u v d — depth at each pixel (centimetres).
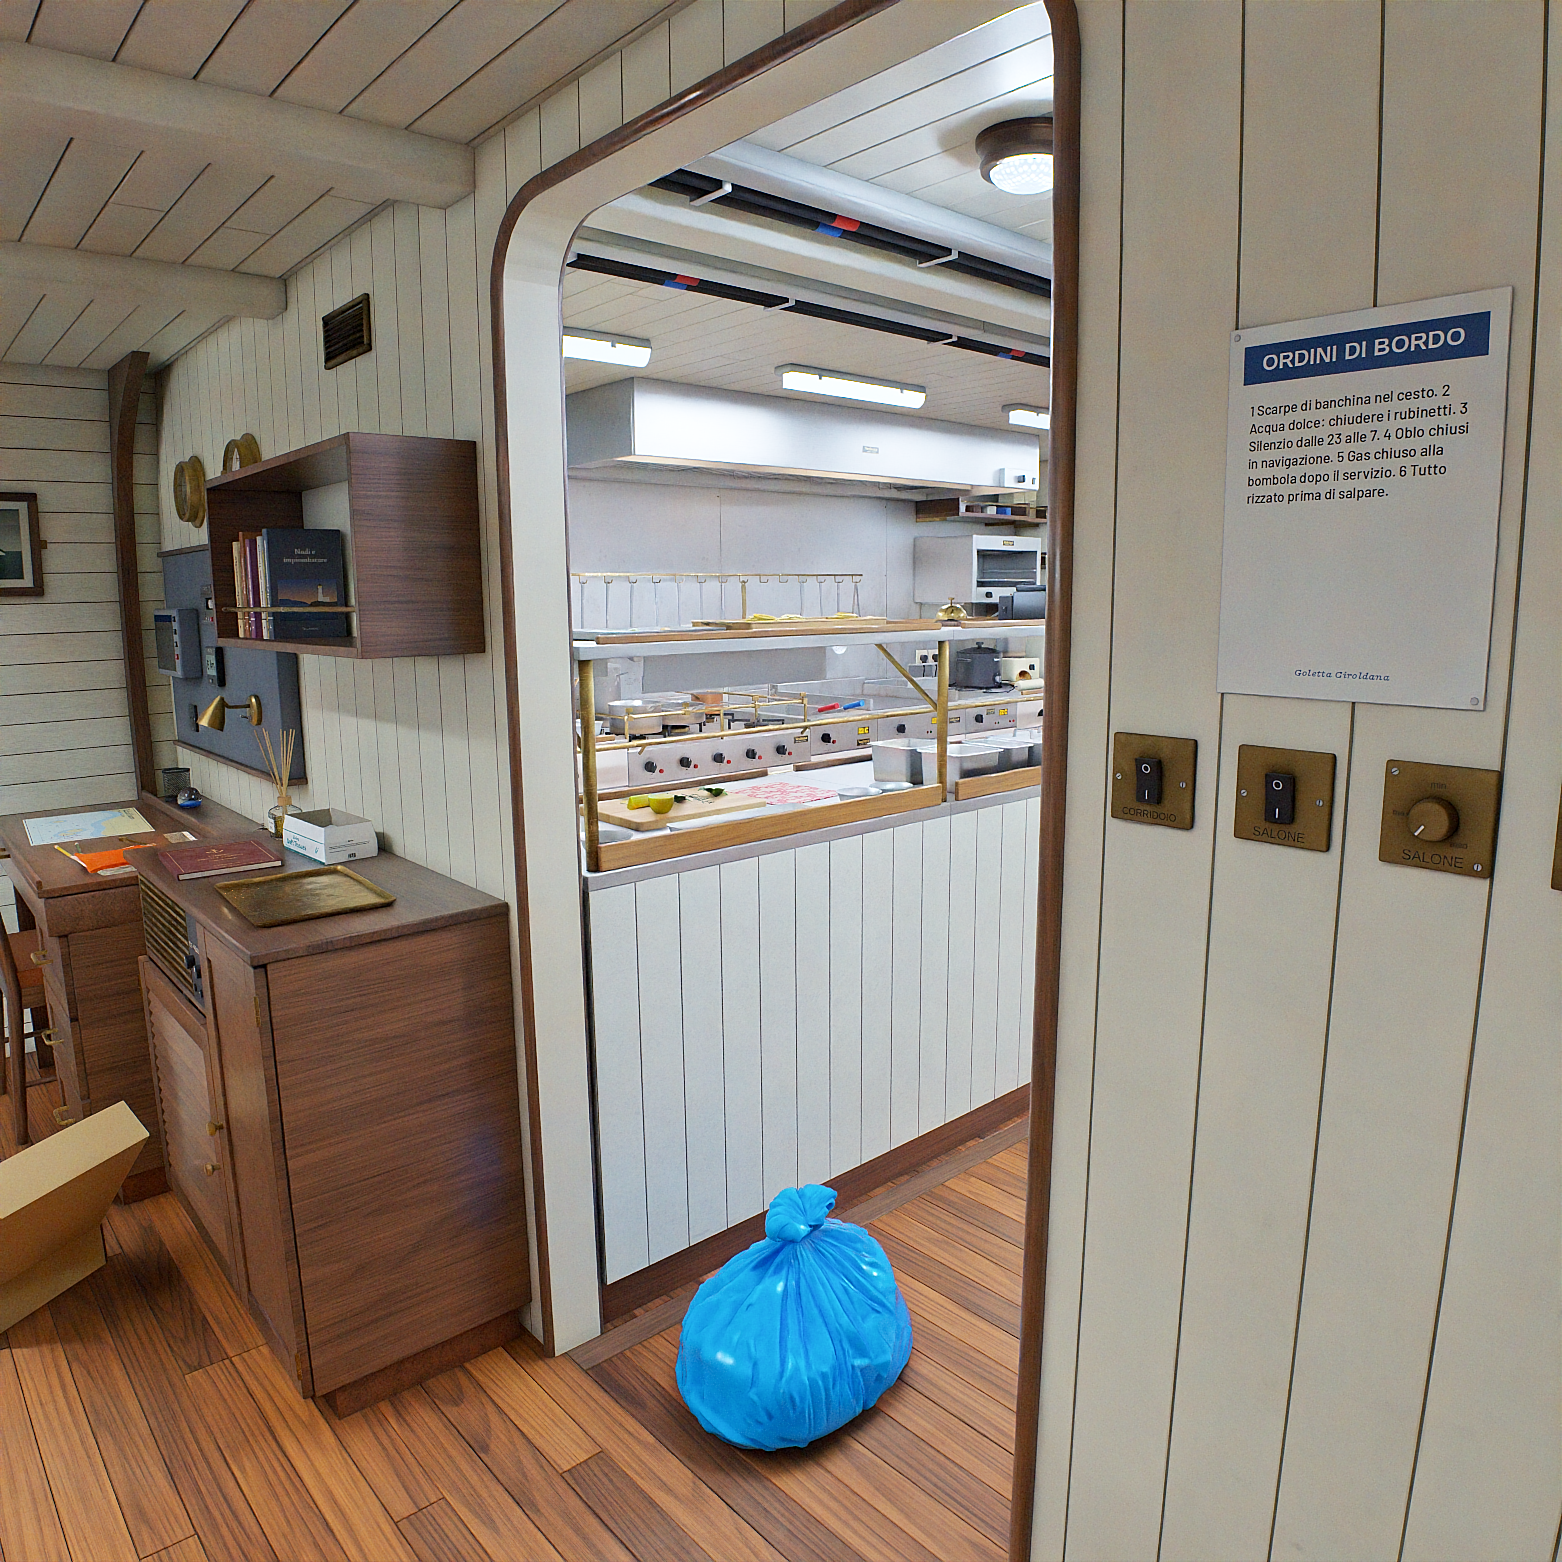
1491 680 77.9
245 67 146.1
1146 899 101.4
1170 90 90.2
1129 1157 105.8
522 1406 193.2
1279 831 90.4
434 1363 200.2
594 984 203.0
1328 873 88.5
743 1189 234.0
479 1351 206.3
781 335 316.5
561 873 195.6
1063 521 102.1
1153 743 98.2
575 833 196.6
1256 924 93.6
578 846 197.5
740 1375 178.0
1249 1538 99.9
